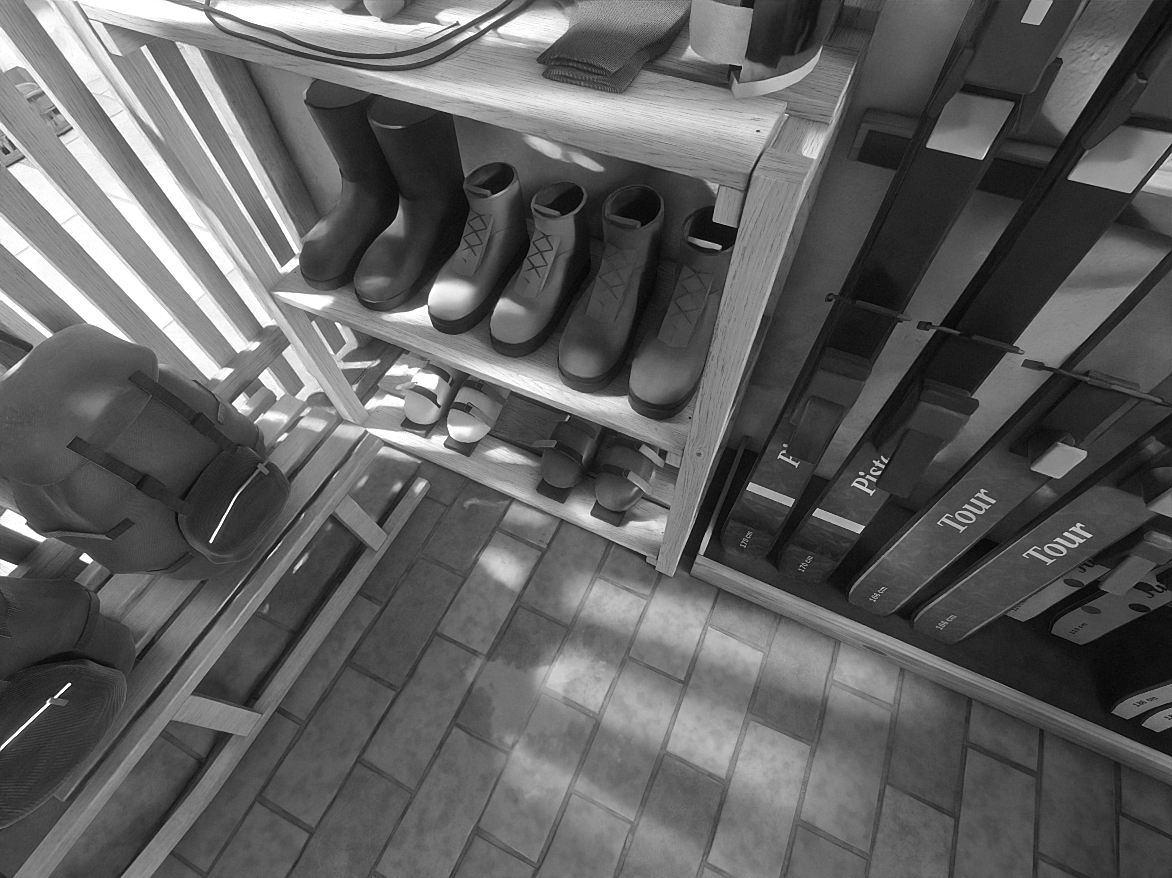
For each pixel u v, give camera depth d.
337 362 1.532
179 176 0.799
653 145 0.454
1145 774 1.007
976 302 0.623
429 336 0.909
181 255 1.041
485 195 0.849
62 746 0.732
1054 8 0.417
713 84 0.514
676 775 1.014
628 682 1.097
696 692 1.086
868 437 0.837
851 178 0.761
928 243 0.602
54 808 1.000
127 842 0.972
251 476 0.870
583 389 0.834
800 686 1.090
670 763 1.024
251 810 0.994
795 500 1.012
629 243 0.800
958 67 0.463
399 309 0.942
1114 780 1.005
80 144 2.101
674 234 0.967
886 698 1.077
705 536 1.174
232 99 0.996
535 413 1.349
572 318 0.838
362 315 0.935
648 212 0.856
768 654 1.124
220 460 0.849
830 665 1.110
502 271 0.938
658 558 1.153
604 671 1.109
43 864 0.755
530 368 0.872
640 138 0.459
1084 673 1.069
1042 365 0.691
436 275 0.984
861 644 1.100
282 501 0.961
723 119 0.473
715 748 1.036
